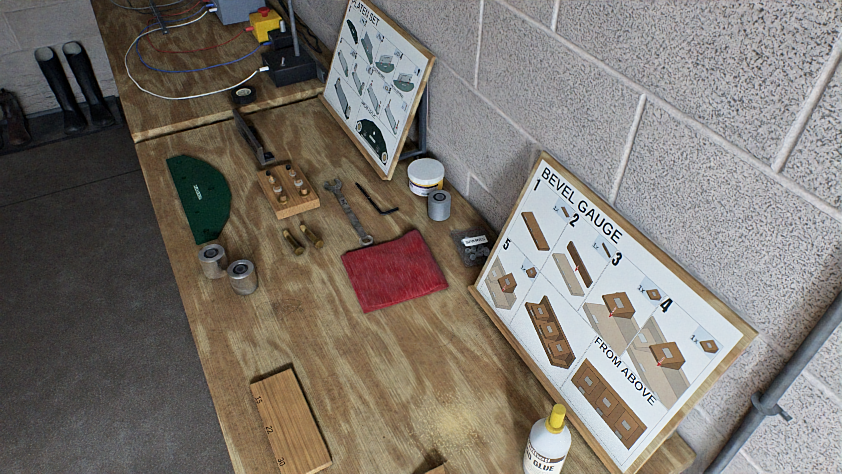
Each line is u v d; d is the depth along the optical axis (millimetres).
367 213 1337
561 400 975
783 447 778
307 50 1913
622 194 900
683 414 807
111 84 3380
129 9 2152
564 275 973
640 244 856
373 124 1464
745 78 655
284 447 916
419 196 1381
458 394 999
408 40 1331
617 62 821
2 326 2216
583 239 939
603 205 907
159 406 1976
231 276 1125
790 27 594
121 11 2139
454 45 1210
